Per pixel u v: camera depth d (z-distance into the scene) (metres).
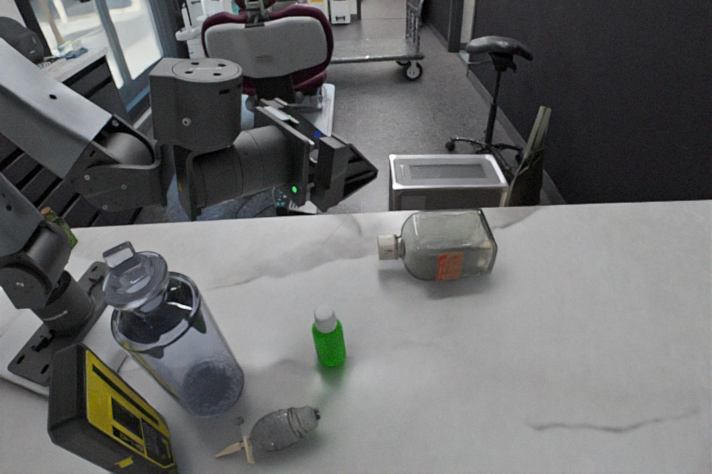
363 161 0.403
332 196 0.373
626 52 1.363
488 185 1.462
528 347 0.426
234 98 0.279
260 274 0.517
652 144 1.156
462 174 1.534
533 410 0.367
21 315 0.429
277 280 0.509
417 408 0.377
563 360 0.410
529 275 0.510
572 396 0.376
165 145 0.302
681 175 1.034
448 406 0.377
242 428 0.357
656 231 0.573
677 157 1.045
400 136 2.725
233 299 0.484
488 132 2.328
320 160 0.362
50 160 0.260
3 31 1.324
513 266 0.524
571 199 1.940
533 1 2.110
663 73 1.063
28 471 0.303
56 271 0.354
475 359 0.418
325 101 2.858
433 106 3.122
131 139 0.306
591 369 0.398
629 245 0.550
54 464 0.311
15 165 1.143
